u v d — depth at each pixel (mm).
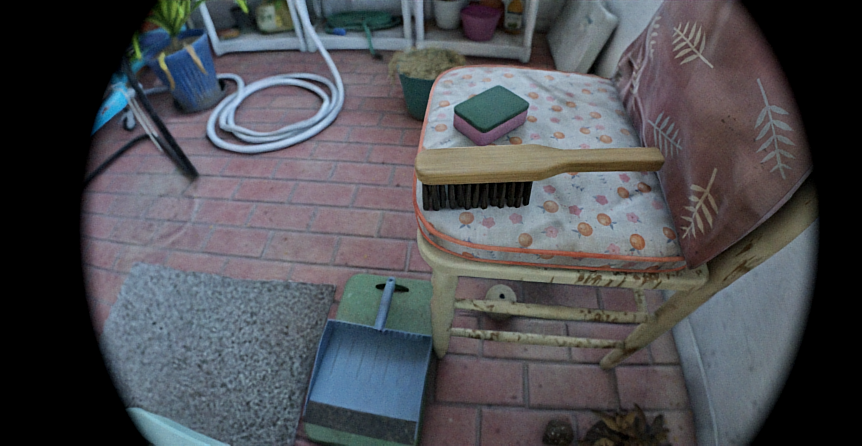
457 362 745
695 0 289
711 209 309
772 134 243
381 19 1676
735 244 351
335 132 1251
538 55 1689
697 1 286
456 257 380
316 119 1238
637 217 369
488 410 683
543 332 791
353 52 1675
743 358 552
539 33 1875
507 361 750
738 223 281
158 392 661
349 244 937
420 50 1262
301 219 989
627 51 515
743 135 268
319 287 845
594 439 634
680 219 346
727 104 275
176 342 736
